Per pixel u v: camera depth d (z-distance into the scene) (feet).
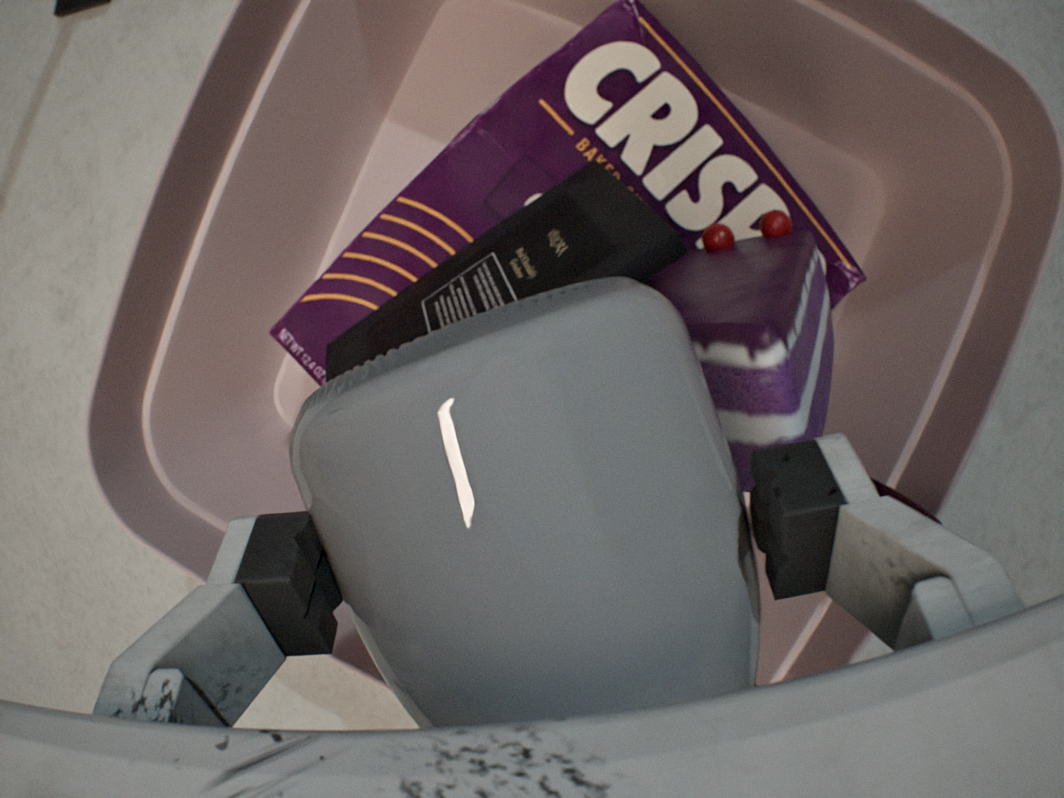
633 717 0.206
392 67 1.194
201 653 0.299
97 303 1.523
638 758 0.190
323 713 1.578
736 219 0.942
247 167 1.031
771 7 0.921
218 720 0.285
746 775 0.178
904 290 1.050
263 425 1.292
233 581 0.321
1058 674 0.170
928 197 1.046
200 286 1.060
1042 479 1.314
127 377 0.995
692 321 0.609
